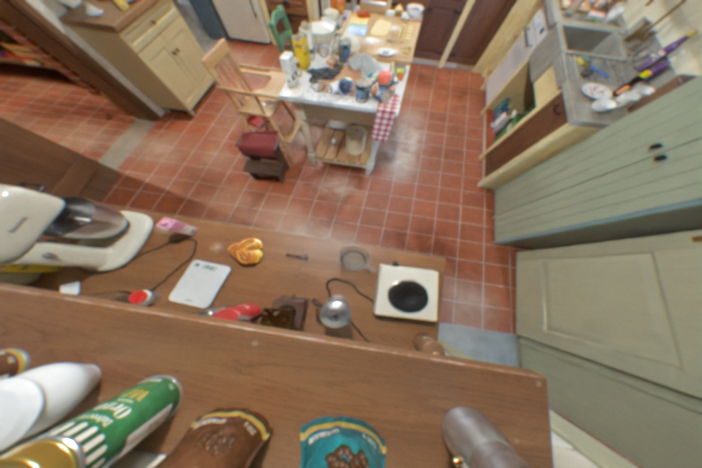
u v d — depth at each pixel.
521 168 1.634
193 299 0.708
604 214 1.020
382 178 2.006
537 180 1.481
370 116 1.294
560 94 1.327
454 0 2.040
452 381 0.285
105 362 0.277
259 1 2.302
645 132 0.950
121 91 1.803
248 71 1.397
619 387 0.970
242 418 0.244
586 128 1.187
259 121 2.206
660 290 0.921
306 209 1.847
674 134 0.854
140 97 1.952
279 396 0.271
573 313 1.215
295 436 0.256
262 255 0.779
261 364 0.283
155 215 0.834
